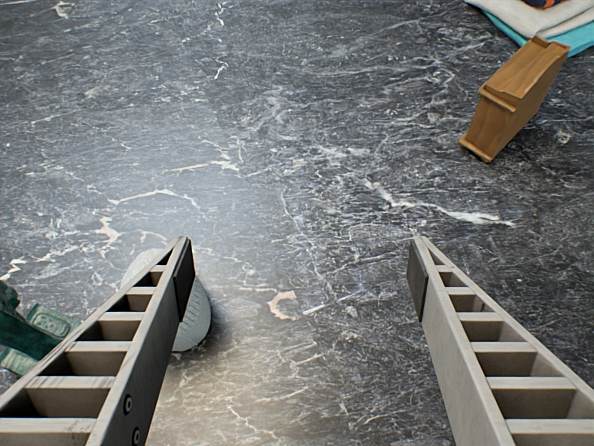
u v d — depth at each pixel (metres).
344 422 0.390
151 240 0.476
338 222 0.474
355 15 0.607
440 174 0.493
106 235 0.482
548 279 0.436
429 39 0.581
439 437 0.381
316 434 0.387
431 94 0.542
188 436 0.392
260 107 0.547
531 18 0.547
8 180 0.519
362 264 0.452
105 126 0.546
